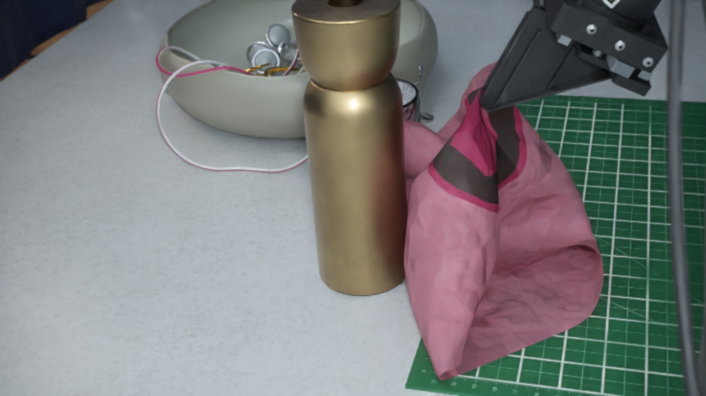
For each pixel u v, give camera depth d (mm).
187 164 876
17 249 766
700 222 732
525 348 616
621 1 581
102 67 1100
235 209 799
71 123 970
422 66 903
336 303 676
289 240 752
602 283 672
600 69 635
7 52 1095
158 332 660
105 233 779
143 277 720
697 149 834
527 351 614
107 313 683
